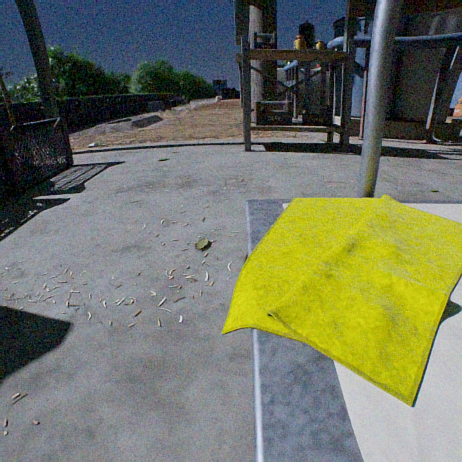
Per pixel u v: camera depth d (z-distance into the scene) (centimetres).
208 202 85.5
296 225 40.1
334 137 199.2
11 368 32.6
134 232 69.8
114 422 26.7
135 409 28.3
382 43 38.8
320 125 150.7
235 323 25.9
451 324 20.8
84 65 1104.4
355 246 32.5
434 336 20.0
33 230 74.4
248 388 30.7
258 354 21.0
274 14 188.1
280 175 108.4
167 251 60.7
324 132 224.3
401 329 20.7
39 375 31.8
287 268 30.9
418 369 17.3
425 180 100.6
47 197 102.3
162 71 1877.1
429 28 170.7
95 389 30.5
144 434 25.6
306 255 32.9
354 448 13.6
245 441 24.7
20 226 77.8
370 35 172.2
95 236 68.8
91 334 39.1
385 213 39.9
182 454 23.7
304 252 33.5
